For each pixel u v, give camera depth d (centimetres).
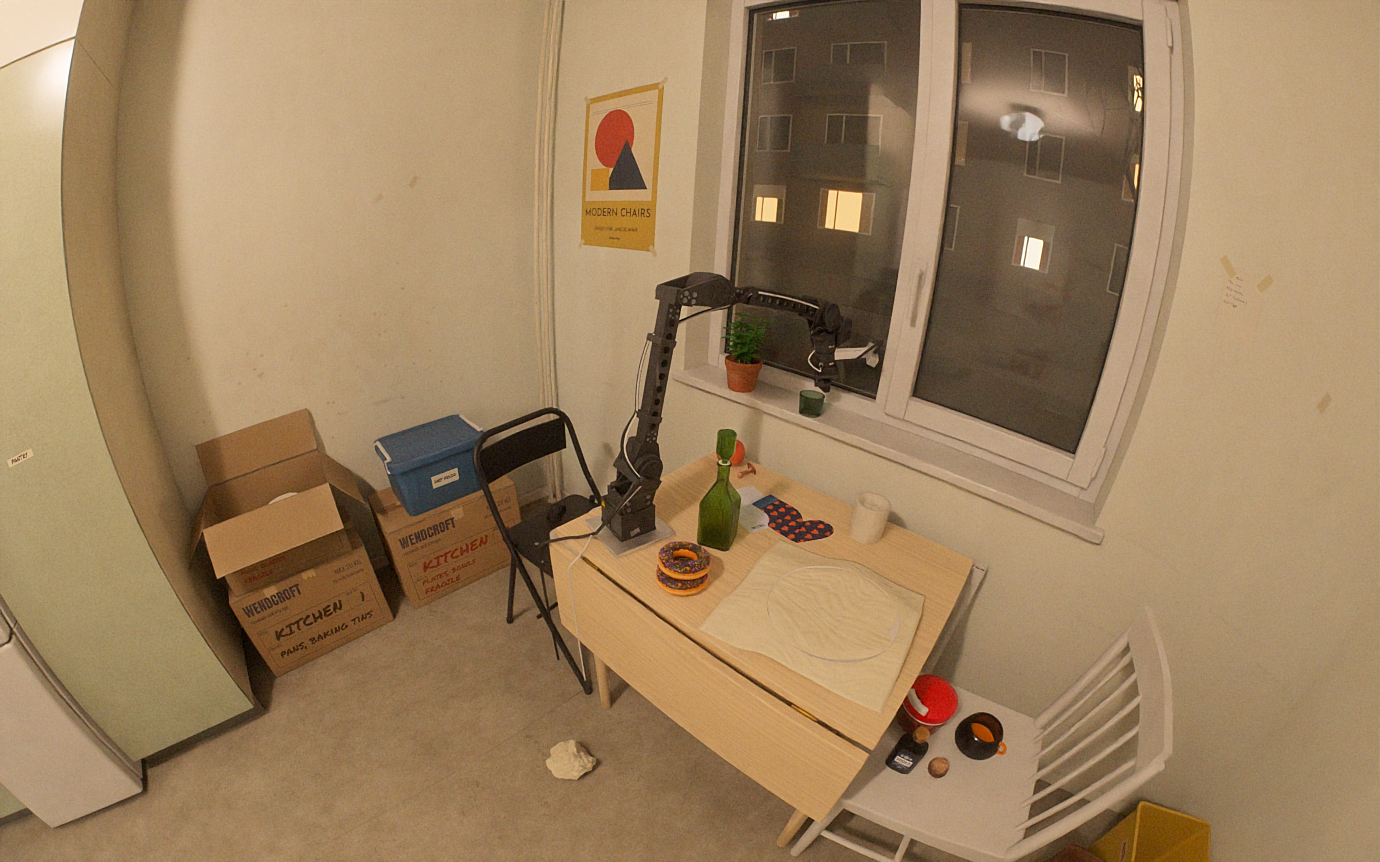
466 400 196.6
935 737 88.1
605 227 165.7
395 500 167.6
